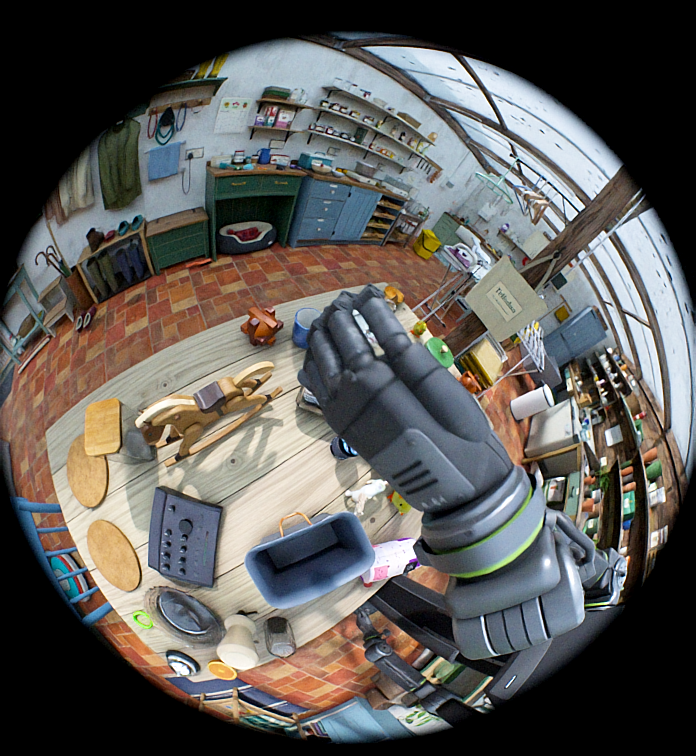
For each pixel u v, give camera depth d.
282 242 1.880
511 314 0.699
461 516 0.061
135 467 0.289
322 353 0.103
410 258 2.990
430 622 0.381
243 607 0.250
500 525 0.051
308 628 0.267
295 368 0.550
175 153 0.492
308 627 0.269
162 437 0.348
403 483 0.082
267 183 1.108
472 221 3.326
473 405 0.070
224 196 1.000
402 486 0.083
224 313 1.355
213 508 0.319
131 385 0.348
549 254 0.470
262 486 0.401
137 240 0.921
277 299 1.590
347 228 2.091
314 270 1.921
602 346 2.126
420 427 0.073
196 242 1.270
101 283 0.775
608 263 0.792
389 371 0.077
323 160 1.234
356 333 0.091
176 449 0.353
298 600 0.220
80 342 0.710
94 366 0.757
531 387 3.017
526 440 2.229
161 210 0.911
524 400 2.117
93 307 0.802
